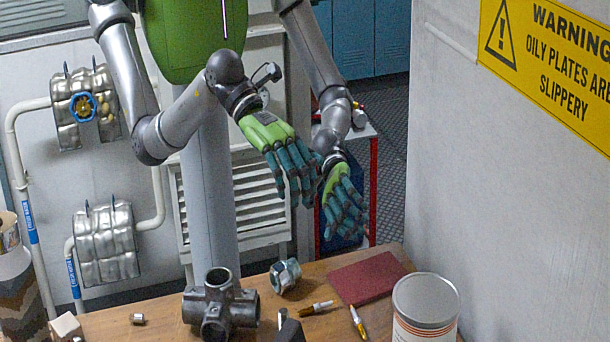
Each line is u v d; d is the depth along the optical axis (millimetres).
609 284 724
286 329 973
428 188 1228
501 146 939
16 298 895
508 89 898
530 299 908
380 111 4037
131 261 2228
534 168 858
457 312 926
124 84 1366
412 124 1264
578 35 722
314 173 1049
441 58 1097
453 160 1106
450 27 1048
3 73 2034
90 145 2219
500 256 983
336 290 1178
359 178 2624
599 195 725
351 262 1253
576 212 775
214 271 1094
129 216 2201
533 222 878
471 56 987
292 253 2635
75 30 2049
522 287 927
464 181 1074
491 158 974
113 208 2193
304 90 2322
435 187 1195
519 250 924
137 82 1370
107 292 2460
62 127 2008
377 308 1136
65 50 2069
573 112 753
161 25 1477
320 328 1102
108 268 2211
